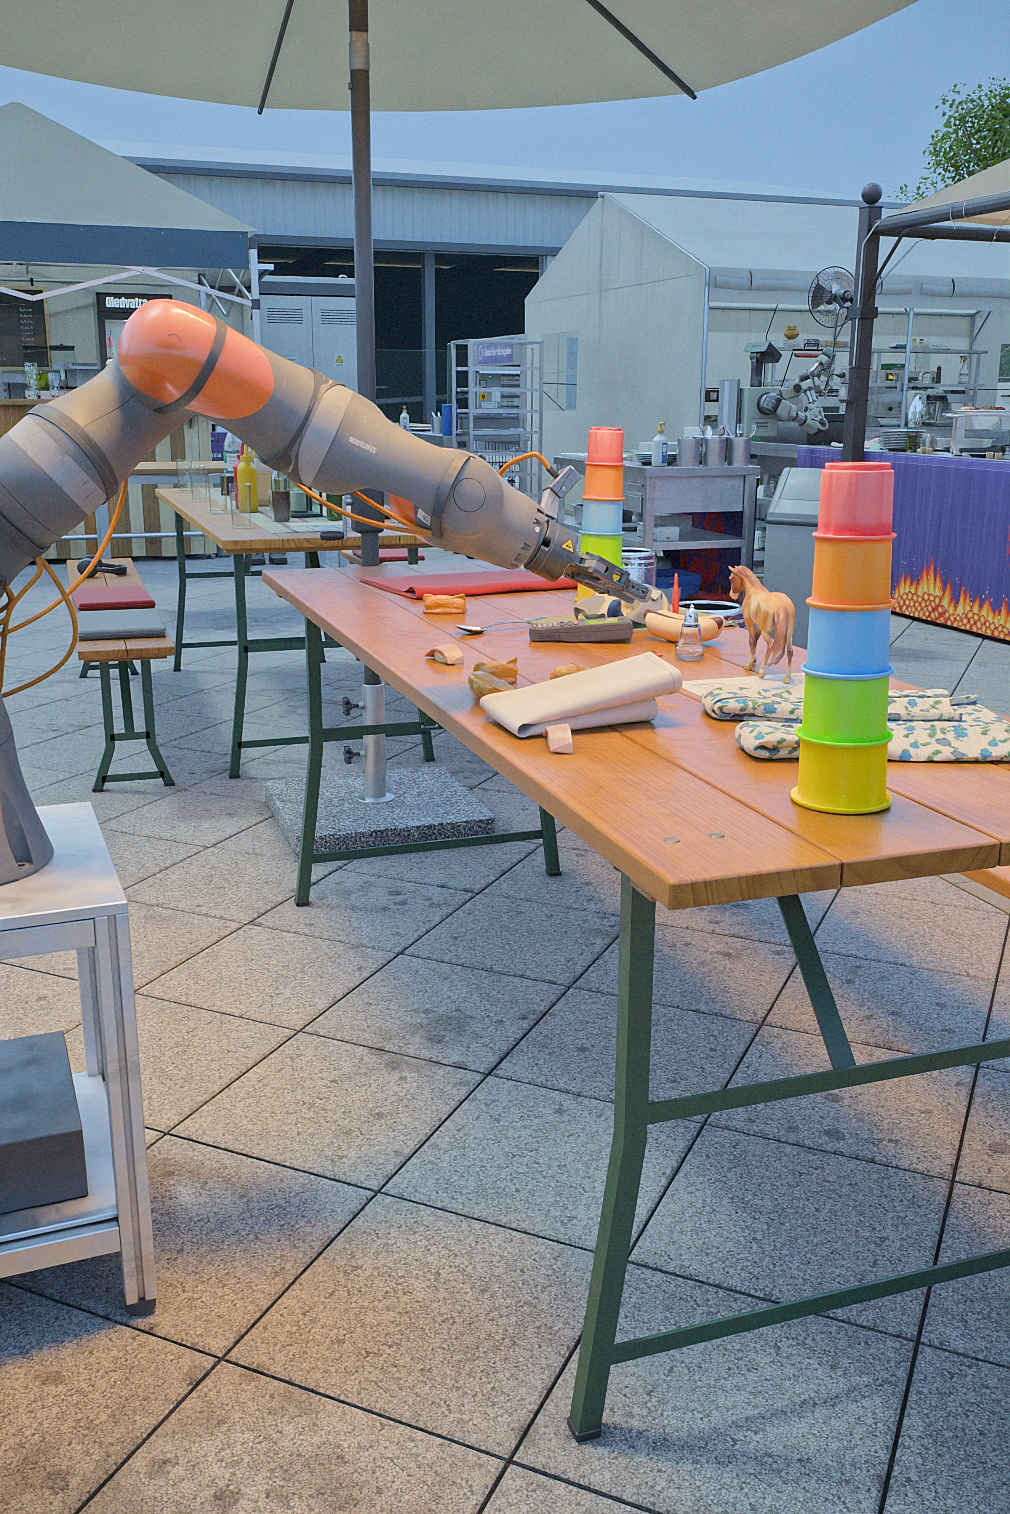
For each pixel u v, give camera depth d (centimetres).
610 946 293.2
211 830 368.6
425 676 197.5
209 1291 179.7
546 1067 240.0
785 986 273.8
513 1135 217.8
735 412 759.5
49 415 160.1
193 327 157.6
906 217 683.5
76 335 1139.1
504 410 955.2
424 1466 150.5
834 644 130.4
